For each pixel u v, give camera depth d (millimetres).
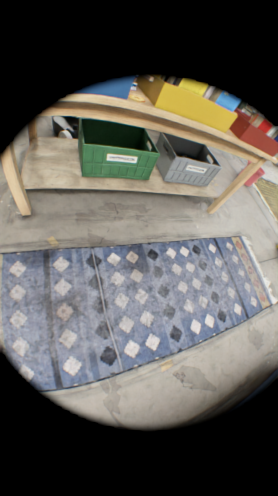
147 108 563
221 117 670
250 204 2123
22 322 703
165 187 1253
